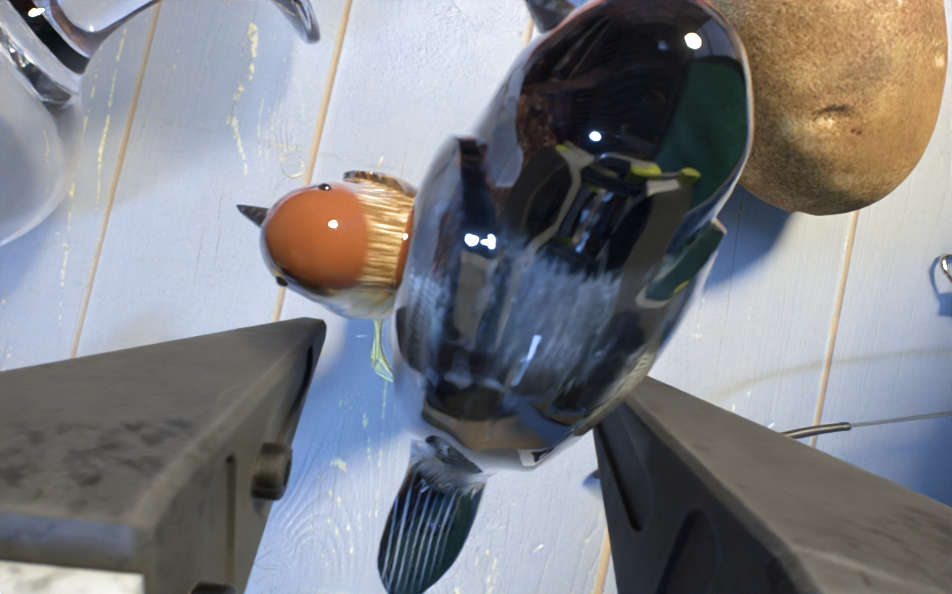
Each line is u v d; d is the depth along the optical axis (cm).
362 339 19.6
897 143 15.5
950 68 21.0
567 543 19.8
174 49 19.5
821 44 14.8
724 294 20.3
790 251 20.5
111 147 19.3
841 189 16.2
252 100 19.6
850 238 20.6
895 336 20.6
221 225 19.4
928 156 20.9
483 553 19.6
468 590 19.6
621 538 7.3
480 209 5.2
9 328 19.0
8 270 19.0
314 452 19.4
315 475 19.4
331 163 19.7
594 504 19.9
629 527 7.1
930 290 20.8
